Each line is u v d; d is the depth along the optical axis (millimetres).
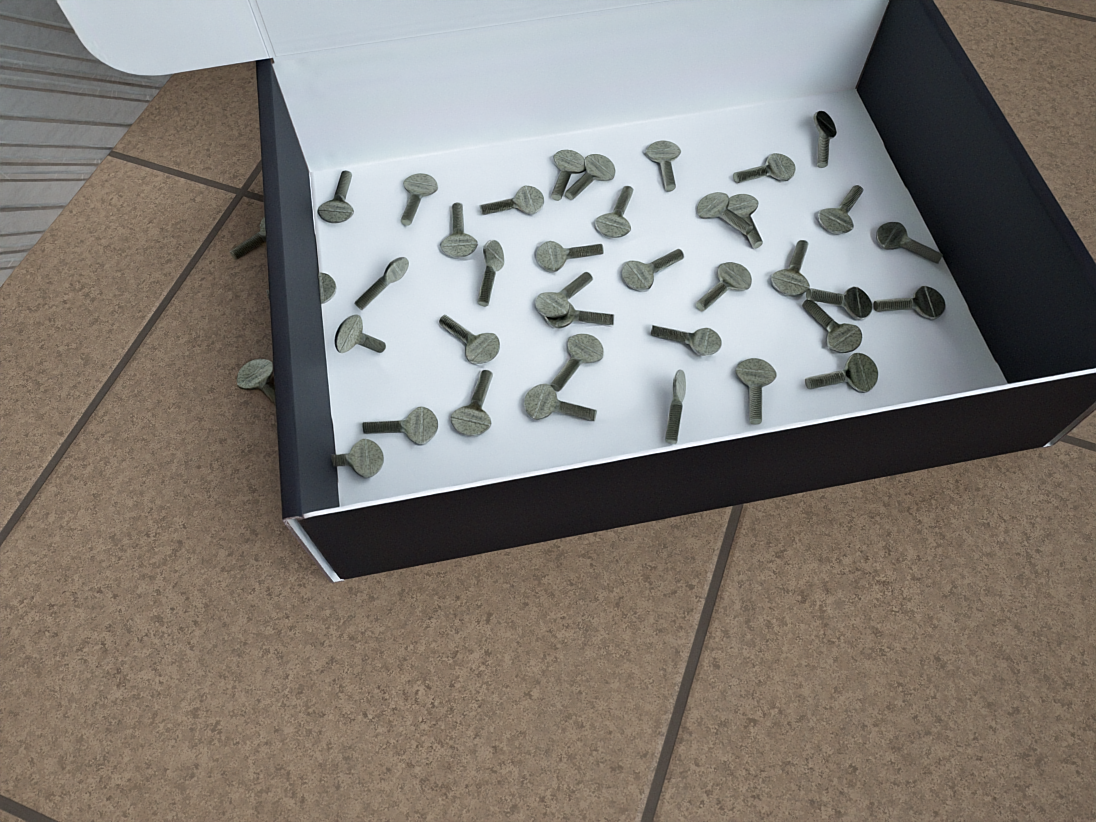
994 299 409
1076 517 381
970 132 405
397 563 365
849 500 386
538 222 460
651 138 487
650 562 374
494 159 481
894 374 414
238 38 394
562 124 484
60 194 465
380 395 412
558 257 444
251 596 369
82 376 421
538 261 443
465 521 338
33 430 408
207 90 512
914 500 385
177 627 363
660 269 441
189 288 445
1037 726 340
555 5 416
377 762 338
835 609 363
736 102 495
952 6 538
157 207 471
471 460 395
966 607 363
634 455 315
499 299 437
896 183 470
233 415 410
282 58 413
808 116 494
